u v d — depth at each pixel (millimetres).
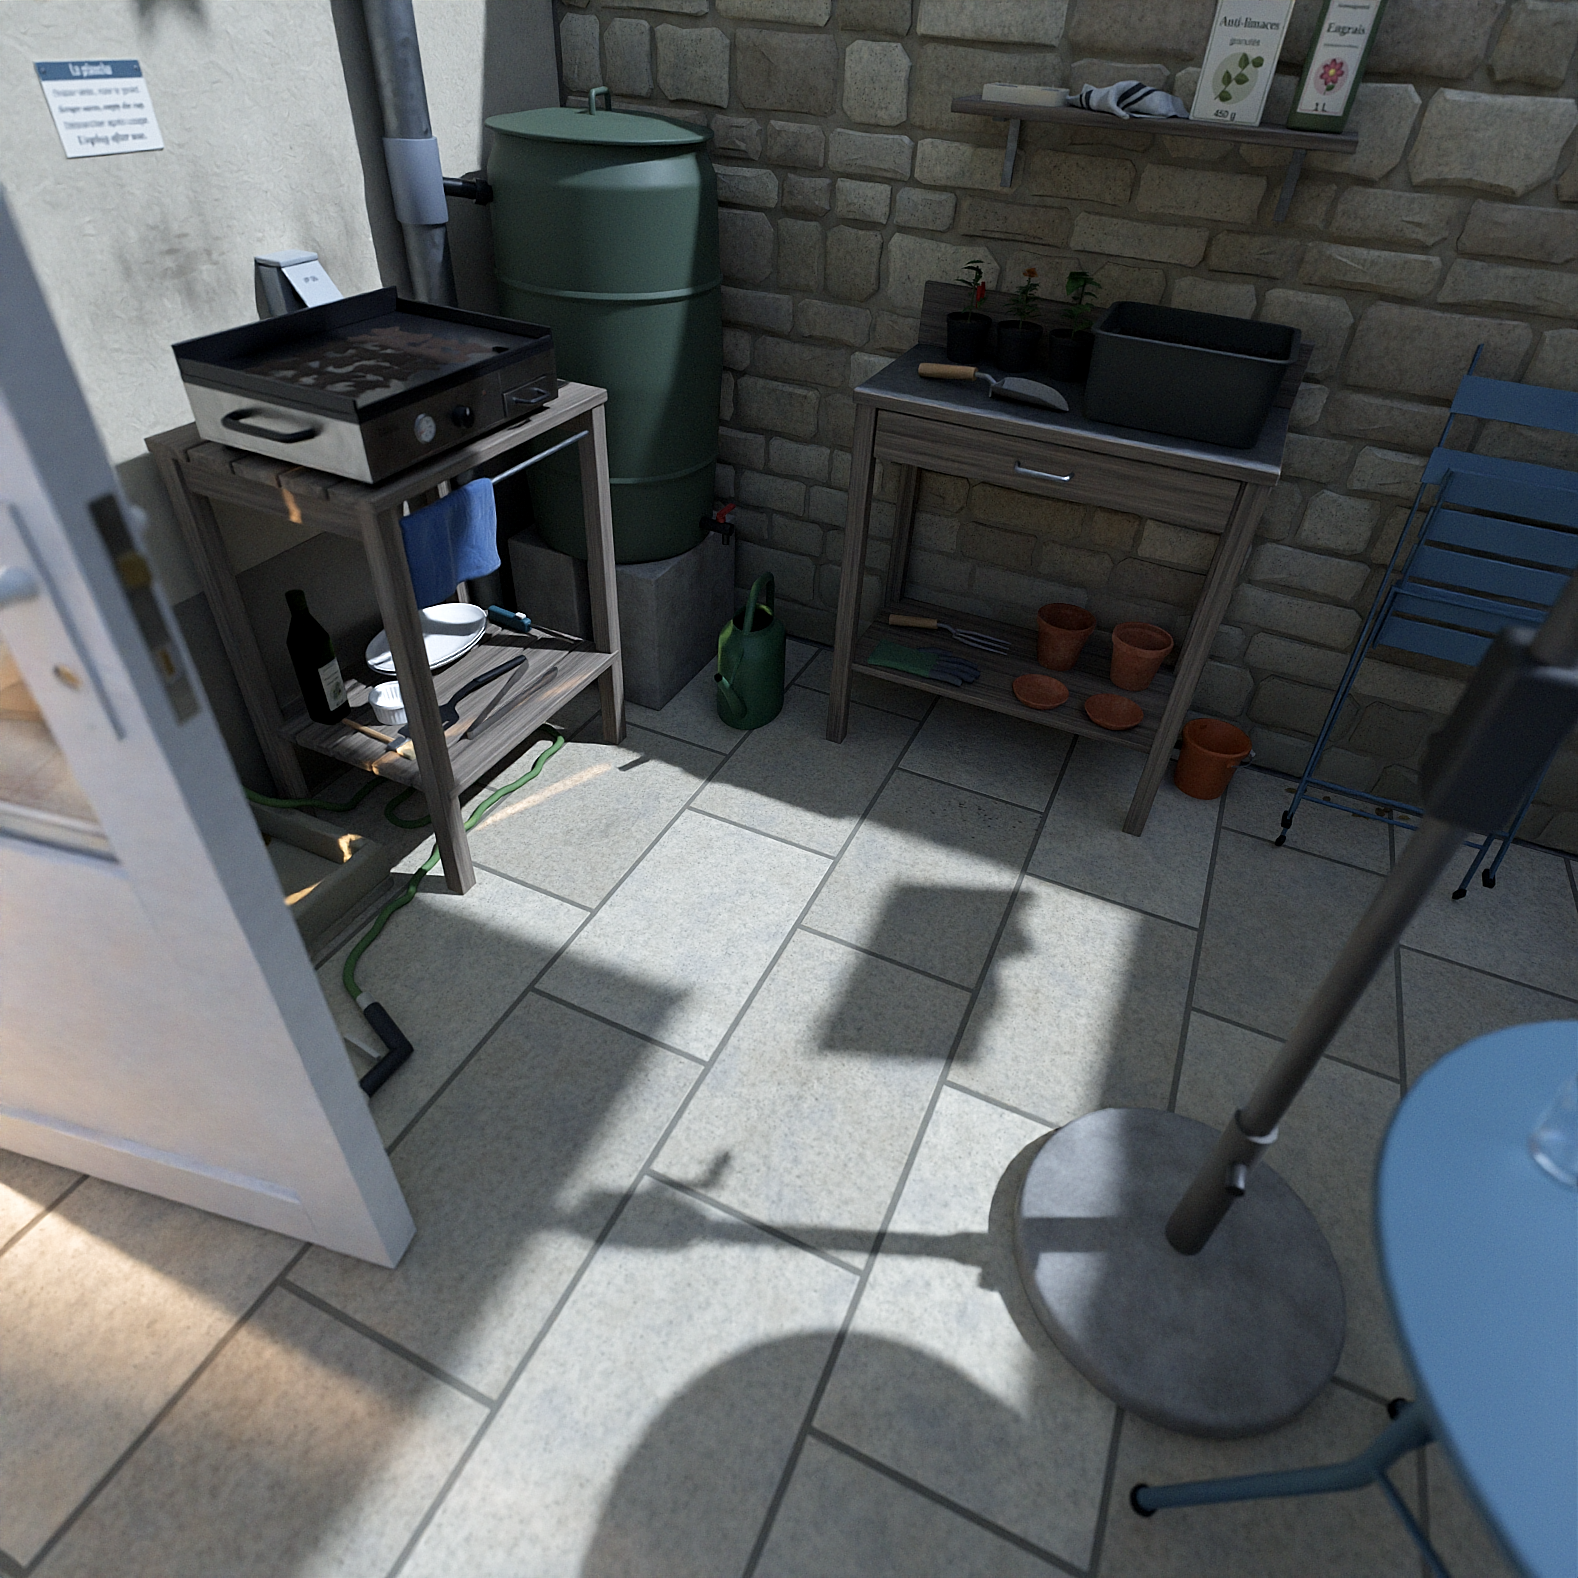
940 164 1904
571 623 2349
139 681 729
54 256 1345
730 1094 1580
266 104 1550
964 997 1761
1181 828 2162
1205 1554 1141
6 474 629
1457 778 817
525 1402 1224
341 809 2002
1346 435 1895
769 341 2252
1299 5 1570
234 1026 1011
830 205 2047
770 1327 1308
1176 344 1619
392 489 1409
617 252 1798
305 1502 1132
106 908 931
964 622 2379
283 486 1433
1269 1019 1761
